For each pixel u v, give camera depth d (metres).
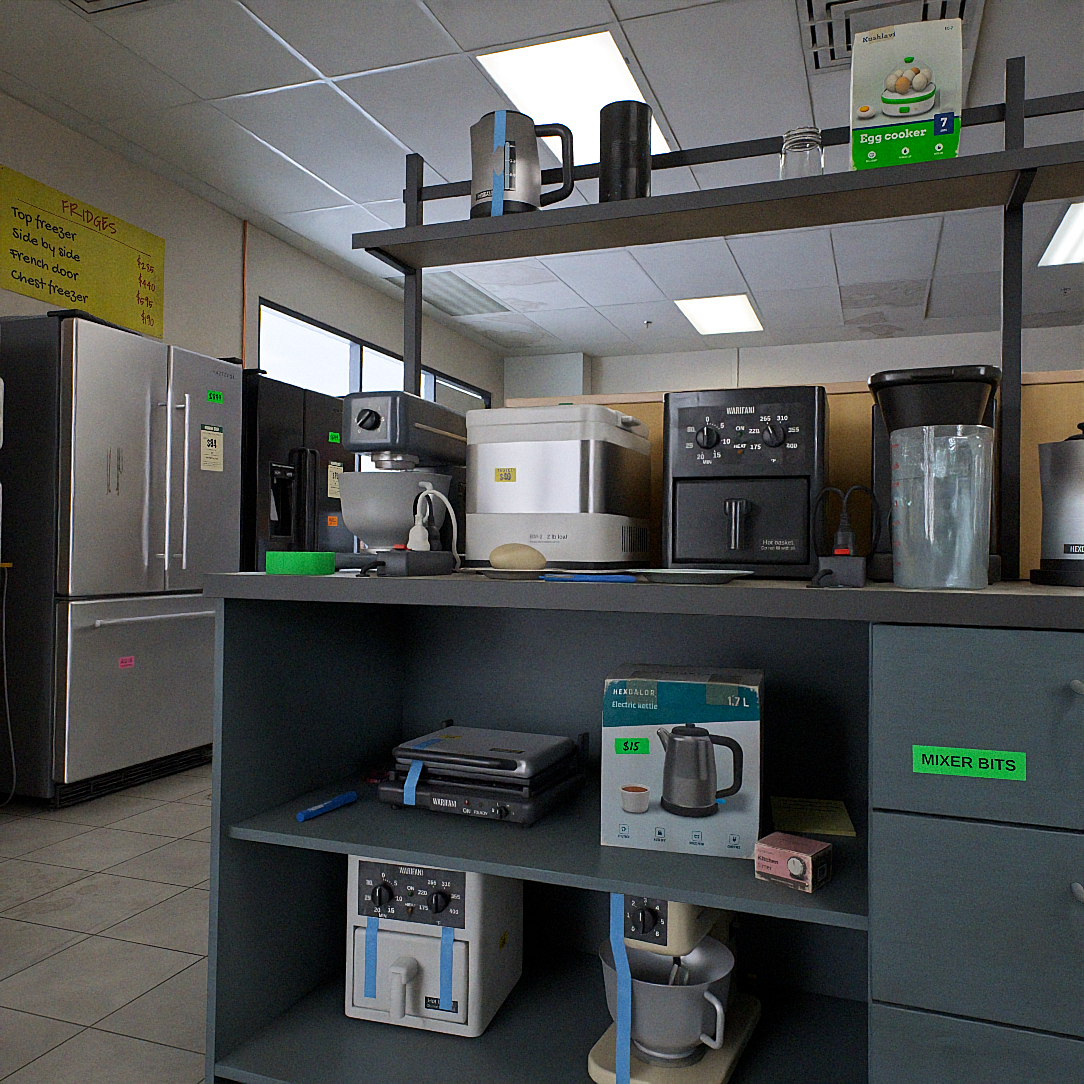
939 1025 1.094
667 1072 1.407
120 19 3.370
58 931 2.260
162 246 4.785
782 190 1.576
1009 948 1.070
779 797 1.690
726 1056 1.453
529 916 1.935
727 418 1.474
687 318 7.529
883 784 1.119
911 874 1.107
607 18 3.318
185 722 3.779
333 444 4.813
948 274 6.293
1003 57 3.580
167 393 3.608
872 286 6.594
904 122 1.526
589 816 1.577
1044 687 1.062
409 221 2.043
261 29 3.419
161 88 3.870
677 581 1.245
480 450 1.568
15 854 2.814
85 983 1.995
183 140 4.358
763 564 1.452
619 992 1.401
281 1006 1.641
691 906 1.384
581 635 1.906
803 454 1.434
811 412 1.432
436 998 1.560
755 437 1.459
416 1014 1.571
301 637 1.686
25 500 3.322
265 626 1.587
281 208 5.207
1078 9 3.270
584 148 4.396
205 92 3.897
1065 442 1.382
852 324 7.678
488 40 3.466
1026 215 5.198
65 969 2.060
